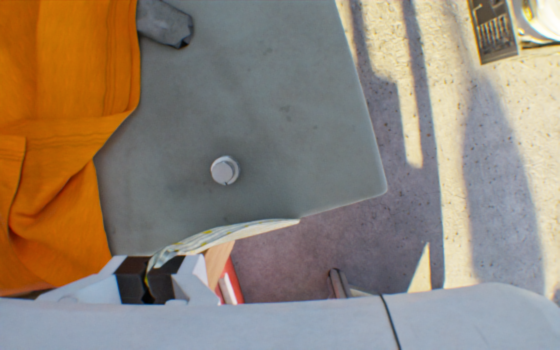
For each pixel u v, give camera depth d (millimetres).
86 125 282
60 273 308
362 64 1116
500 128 1111
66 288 109
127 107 294
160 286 120
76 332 74
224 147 295
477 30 1058
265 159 295
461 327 67
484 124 1113
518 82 1092
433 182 1140
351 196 294
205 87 291
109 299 118
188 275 117
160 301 121
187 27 281
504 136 1112
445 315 71
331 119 289
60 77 281
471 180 1133
